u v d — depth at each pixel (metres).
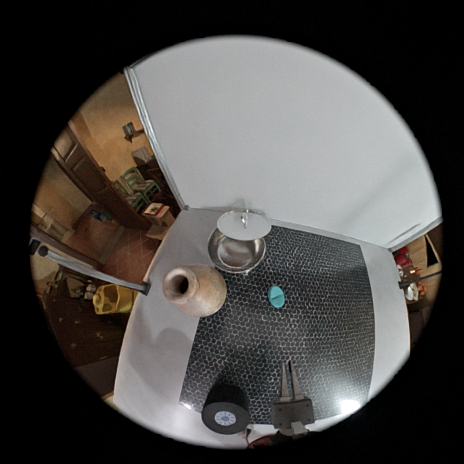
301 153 0.293
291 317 0.364
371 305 0.322
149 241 1.563
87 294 0.835
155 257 0.513
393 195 0.227
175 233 0.590
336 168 0.285
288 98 0.160
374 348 0.203
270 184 0.441
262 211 0.594
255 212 0.588
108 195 0.924
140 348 0.280
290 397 0.184
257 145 0.313
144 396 0.154
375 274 0.404
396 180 0.179
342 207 0.410
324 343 0.287
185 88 0.158
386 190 0.234
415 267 0.379
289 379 0.230
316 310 0.366
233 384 0.235
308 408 0.076
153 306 0.387
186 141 0.329
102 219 1.892
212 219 0.635
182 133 0.300
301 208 0.503
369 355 0.195
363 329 0.274
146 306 0.383
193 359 0.285
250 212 0.590
